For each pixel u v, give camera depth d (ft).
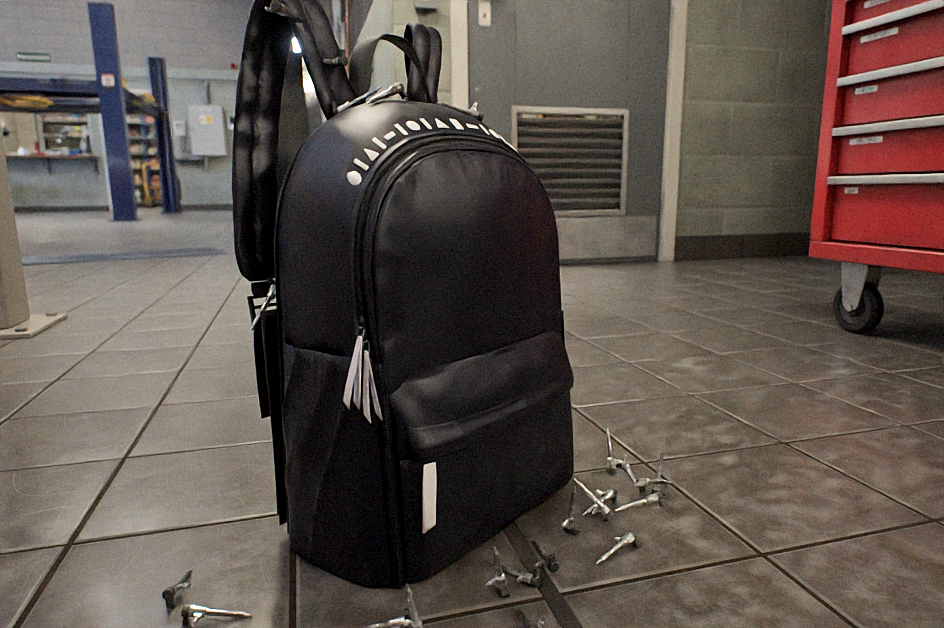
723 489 2.165
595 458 2.423
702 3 8.356
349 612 1.548
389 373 1.556
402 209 1.558
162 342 4.363
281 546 1.840
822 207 4.433
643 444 2.552
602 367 3.656
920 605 1.555
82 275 7.984
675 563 1.739
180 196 32.230
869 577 1.669
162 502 2.107
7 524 1.974
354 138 1.589
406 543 1.613
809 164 9.308
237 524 1.964
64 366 3.777
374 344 1.532
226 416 2.912
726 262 8.782
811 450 2.480
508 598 1.597
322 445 1.629
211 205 37.767
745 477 2.253
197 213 31.422
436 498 1.625
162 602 1.593
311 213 1.560
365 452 1.576
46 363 3.847
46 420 2.879
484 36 7.654
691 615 1.526
